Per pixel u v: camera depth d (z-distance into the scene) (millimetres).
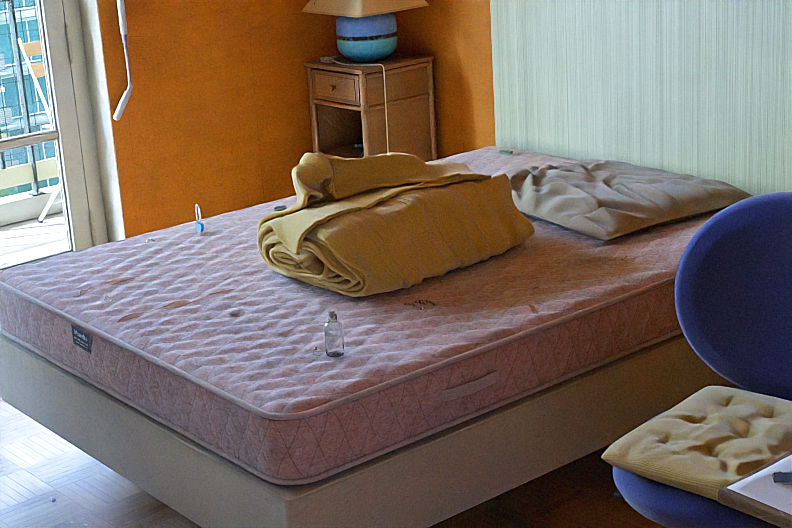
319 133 5194
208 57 4953
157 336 3202
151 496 3592
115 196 4848
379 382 2888
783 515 1817
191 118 4954
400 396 2913
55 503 3585
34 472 3768
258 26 5070
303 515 2799
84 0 4682
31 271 3729
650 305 3380
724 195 3899
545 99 4652
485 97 4965
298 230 3331
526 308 3228
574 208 3820
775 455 2477
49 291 3563
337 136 5254
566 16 4489
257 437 2812
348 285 3344
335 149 5227
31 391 3671
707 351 2836
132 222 4874
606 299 3293
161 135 4885
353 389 2851
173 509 3516
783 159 3971
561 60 4552
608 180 4023
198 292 3485
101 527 3447
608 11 4346
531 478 3220
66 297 3511
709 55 4085
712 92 4109
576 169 4126
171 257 3791
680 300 2833
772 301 2755
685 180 4004
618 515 3354
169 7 4809
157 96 4845
